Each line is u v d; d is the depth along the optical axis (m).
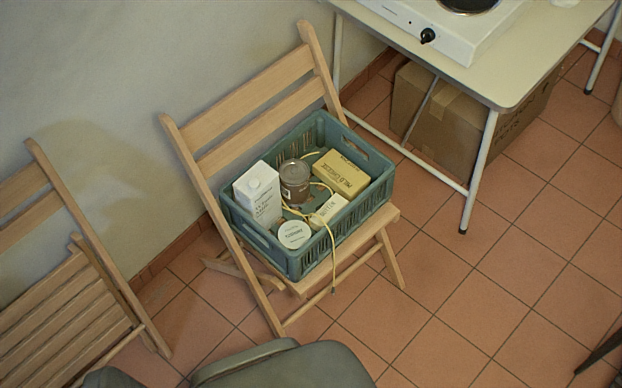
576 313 2.248
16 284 1.817
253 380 1.660
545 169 2.508
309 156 1.985
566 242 2.369
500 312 2.253
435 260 2.343
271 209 1.814
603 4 1.876
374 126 2.606
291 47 2.165
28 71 1.450
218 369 1.663
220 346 2.209
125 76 1.678
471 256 2.348
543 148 2.551
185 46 1.781
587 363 1.800
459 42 1.733
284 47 2.134
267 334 2.226
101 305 1.907
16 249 1.739
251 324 2.243
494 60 1.788
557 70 2.432
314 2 2.117
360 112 2.637
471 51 1.725
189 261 2.351
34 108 1.519
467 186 2.478
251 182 1.704
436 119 2.356
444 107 2.284
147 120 1.837
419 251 2.359
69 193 1.633
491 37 1.759
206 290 2.301
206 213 2.344
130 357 2.196
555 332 2.219
